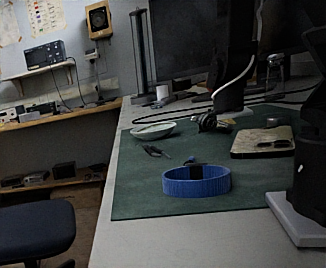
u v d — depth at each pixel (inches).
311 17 7.67
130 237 10.52
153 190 13.94
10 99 104.69
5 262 40.59
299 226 8.07
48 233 41.16
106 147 101.97
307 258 7.56
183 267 8.32
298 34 32.29
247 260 8.00
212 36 37.64
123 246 10.06
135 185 15.12
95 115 99.04
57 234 40.39
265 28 33.94
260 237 8.83
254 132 18.21
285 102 26.26
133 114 44.06
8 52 99.00
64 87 98.38
